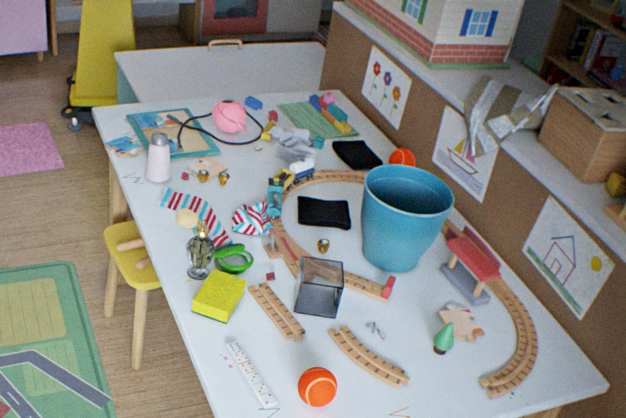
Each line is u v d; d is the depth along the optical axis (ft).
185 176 5.195
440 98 5.153
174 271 4.444
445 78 5.215
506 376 3.831
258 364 3.890
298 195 5.150
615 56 9.350
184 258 4.544
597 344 4.001
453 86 5.112
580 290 4.083
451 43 5.234
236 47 8.192
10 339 6.583
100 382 6.245
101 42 8.827
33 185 8.525
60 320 6.797
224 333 4.057
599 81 9.160
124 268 5.824
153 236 4.701
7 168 8.758
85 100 9.248
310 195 5.158
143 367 6.416
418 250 4.325
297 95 6.411
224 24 11.802
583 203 3.994
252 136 5.774
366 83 6.155
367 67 6.086
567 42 9.819
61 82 10.698
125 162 5.380
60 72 10.974
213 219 4.857
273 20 11.971
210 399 3.720
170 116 5.799
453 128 5.069
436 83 5.162
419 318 4.224
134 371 6.376
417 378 3.859
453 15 5.056
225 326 4.100
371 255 4.530
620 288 3.755
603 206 3.990
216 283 4.219
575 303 4.142
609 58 9.351
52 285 7.165
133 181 5.186
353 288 4.376
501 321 4.239
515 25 5.247
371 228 4.345
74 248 7.644
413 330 4.143
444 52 5.280
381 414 3.660
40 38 10.871
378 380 3.837
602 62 9.375
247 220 4.749
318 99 6.147
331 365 3.907
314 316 4.195
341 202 4.990
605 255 3.832
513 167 4.507
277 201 4.724
